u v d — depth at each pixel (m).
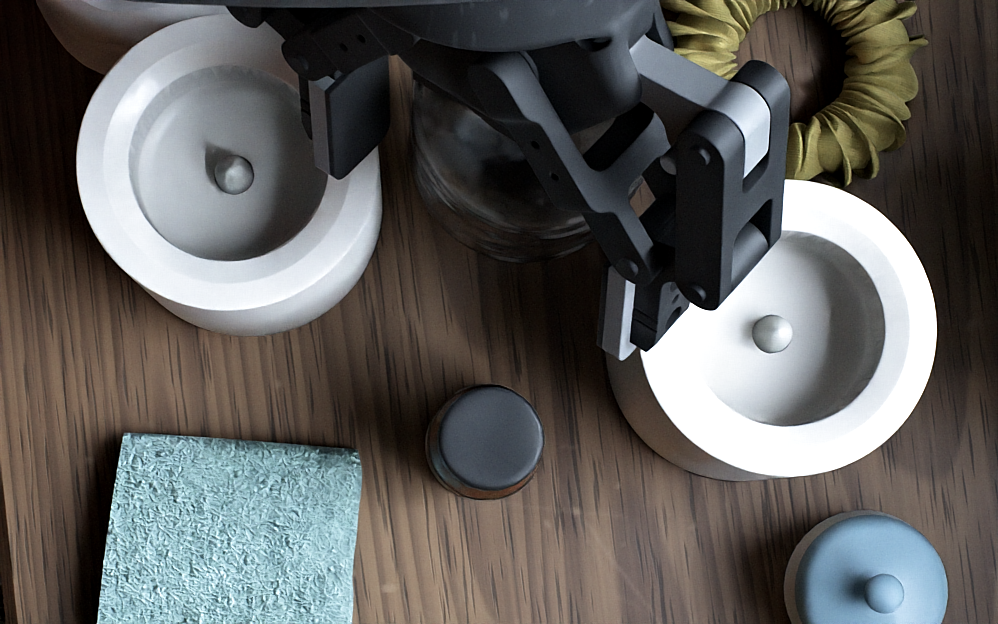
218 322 0.741
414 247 0.798
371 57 0.597
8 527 0.787
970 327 0.802
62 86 0.797
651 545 0.794
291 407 0.793
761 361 0.725
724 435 0.695
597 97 0.560
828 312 0.727
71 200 0.795
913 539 0.757
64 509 0.788
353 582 0.789
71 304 0.792
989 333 0.802
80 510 0.788
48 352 0.791
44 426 0.789
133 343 0.792
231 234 0.722
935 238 0.804
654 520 0.794
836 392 0.725
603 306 0.620
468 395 0.700
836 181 0.795
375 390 0.794
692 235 0.572
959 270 0.803
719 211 0.559
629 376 0.736
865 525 0.757
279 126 0.725
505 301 0.797
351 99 0.645
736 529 0.795
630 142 0.588
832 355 0.726
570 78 0.562
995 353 0.802
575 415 0.796
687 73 0.556
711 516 0.795
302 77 0.645
